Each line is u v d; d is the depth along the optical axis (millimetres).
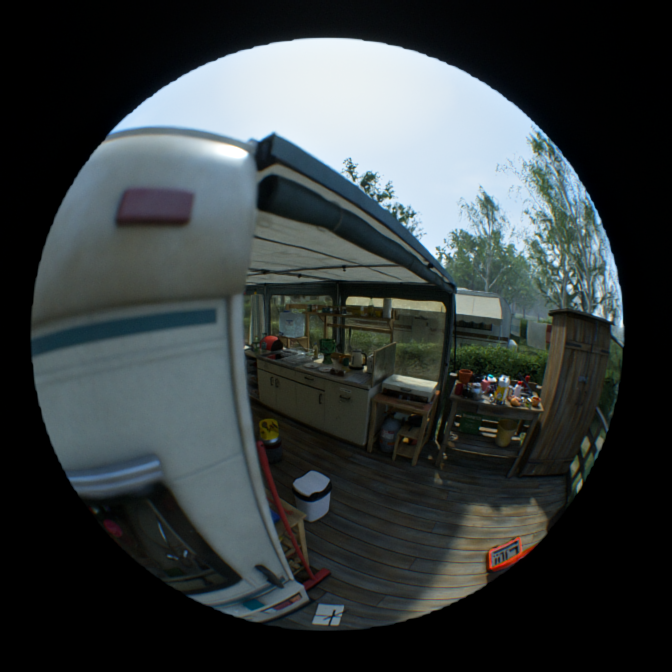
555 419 1201
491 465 1824
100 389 167
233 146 249
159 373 244
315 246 1095
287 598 397
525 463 1403
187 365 279
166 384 253
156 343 239
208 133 205
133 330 209
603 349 722
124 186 112
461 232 34977
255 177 273
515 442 1693
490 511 1162
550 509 598
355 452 2476
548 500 763
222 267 252
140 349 220
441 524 1240
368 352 5431
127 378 204
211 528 290
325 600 591
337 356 3263
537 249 8486
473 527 1061
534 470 1283
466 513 1270
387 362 2584
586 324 938
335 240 979
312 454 2434
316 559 1035
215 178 203
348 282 3053
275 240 963
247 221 258
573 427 993
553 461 1106
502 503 1185
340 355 3231
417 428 2278
